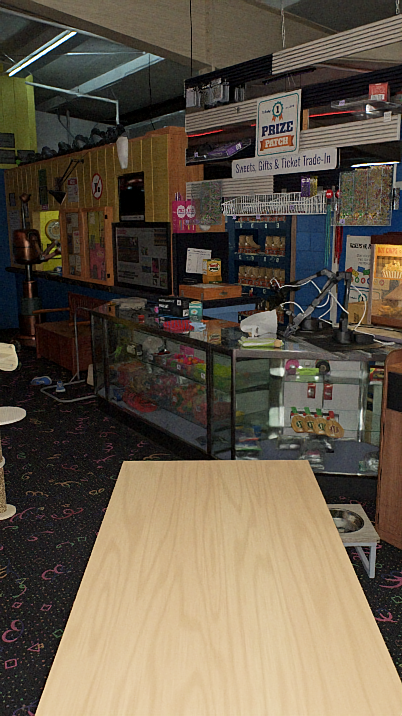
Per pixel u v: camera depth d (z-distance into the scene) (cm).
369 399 445.7
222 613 130.2
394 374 303.0
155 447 465.3
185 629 125.2
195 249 573.8
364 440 429.8
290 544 157.7
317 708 104.6
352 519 311.5
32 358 774.1
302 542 158.6
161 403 523.4
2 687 226.2
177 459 441.5
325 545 157.1
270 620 127.8
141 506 179.4
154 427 466.8
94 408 564.1
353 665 114.7
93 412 552.2
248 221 717.5
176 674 112.8
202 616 129.3
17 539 331.8
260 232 760.6
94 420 529.9
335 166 419.0
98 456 448.4
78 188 720.3
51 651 244.9
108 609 131.9
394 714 103.2
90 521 351.1
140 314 536.8
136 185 607.1
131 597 136.0
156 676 112.3
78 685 110.3
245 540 159.9
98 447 466.3
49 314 877.1
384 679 111.1
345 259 601.1
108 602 134.3
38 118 1153.9
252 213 458.1
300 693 108.0
